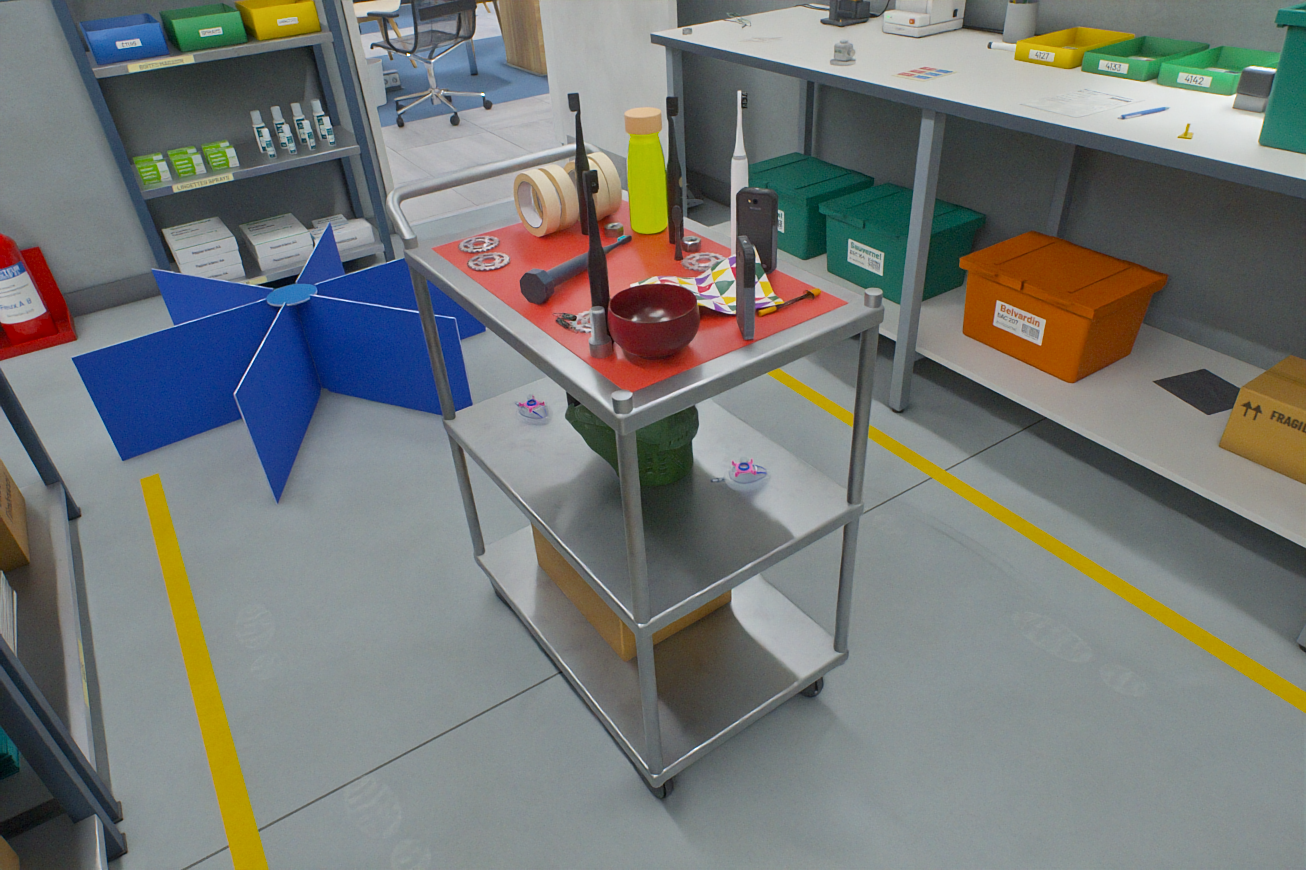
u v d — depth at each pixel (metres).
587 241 1.474
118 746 1.711
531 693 1.759
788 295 1.258
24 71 2.998
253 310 2.586
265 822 1.556
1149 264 2.418
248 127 3.450
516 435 1.635
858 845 1.457
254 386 2.260
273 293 2.646
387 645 1.890
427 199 4.332
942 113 2.048
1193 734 1.594
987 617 1.856
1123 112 1.782
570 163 1.501
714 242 1.438
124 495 2.405
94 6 3.022
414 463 2.451
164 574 2.124
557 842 1.493
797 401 2.602
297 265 3.402
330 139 3.311
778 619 1.687
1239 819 1.456
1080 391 2.179
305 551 2.164
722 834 1.487
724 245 1.428
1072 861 1.414
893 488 2.235
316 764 1.650
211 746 1.698
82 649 1.802
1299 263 2.101
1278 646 1.748
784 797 1.538
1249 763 1.539
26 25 2.947
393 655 1.865
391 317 2.511
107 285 3.420
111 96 3.163
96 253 3.360
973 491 2.206
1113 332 2.187
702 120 3.952
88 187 3.249
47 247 3.264
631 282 1.327
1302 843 1.417
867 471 2.300
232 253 3.288
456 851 1.490
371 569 2.095
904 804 1.513
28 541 2.070
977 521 2.111
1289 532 1.723
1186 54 2.008
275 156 3.234
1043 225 2.657
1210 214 2.236
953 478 2.254
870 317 1.210
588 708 1.721
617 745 1.646
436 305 2.941
